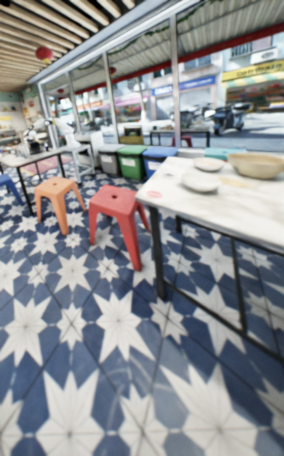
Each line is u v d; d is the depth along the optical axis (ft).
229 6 5.338
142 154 5.370
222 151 4.228
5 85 11.307
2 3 3.895
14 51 6.568
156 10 4.693
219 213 1.341
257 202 1.424
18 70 8.648
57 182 4.101
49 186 3.897
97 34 5.767
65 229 3.476
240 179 1.875
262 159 2.002
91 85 14.042
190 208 1.452
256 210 1.324
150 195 1.756
